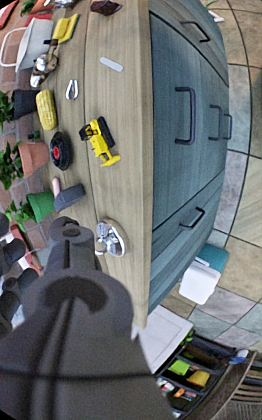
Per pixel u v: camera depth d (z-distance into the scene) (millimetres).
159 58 193
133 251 332
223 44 432
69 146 339
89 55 184
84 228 65
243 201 923
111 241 336
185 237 586
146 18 105
